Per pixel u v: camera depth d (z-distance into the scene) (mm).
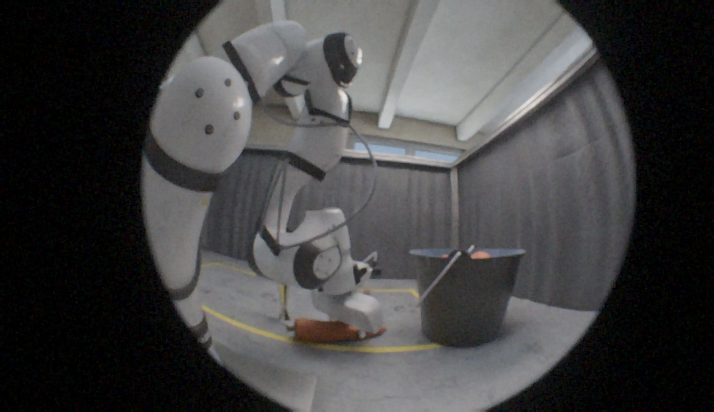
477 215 1108
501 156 923
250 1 814
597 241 348
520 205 761
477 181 1149
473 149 1125
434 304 407
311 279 274
